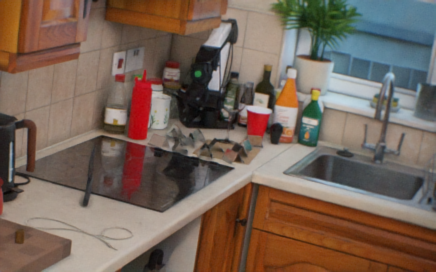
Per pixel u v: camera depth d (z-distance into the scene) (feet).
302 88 12.047
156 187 9.389
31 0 7.237
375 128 11.657
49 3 7.508
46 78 9.892
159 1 10.341
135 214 8.636
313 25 11.843
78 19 7.983
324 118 11.925
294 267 10.541
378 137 11.670
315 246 10.341
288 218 10.416
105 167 9.819
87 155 10.153
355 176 11.397
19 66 7.450
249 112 11.549
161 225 8.444
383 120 11.212
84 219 8.361
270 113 11.554
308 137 11.676
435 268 9.785
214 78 11.778
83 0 7.972
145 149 10.634
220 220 9.988
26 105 9.671
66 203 8.699
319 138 12.023
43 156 10.002
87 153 10.224
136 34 11.563
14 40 7.351
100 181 9.362
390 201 9.952
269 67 11.871
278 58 11.995
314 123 11.599
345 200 9.983
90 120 11.054
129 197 9.006
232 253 10.690
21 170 9.404
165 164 10.172
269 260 10.632
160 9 10.361
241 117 12.201
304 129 11.676
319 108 11.582
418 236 9.784
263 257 10.655
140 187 9.330
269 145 11.532
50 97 10.072
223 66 11.804
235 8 12.075
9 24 7.334
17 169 9.419
